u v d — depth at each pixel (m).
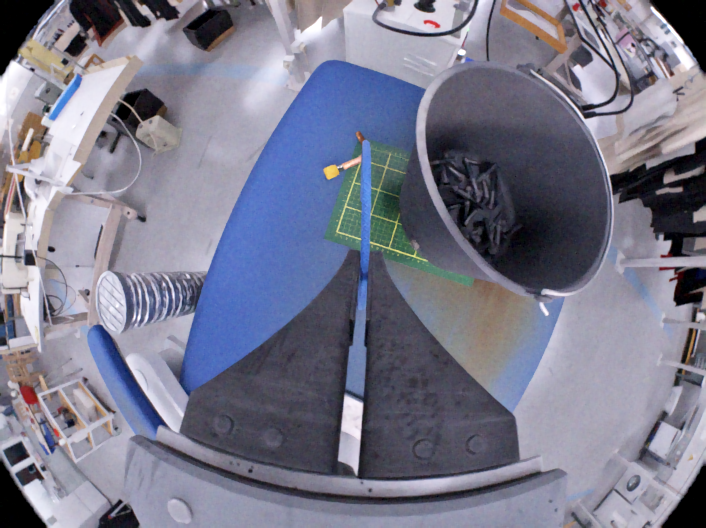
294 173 0.491
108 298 0.296
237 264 0.489
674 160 0.376
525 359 0.482
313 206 0.492
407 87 0.482
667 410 1.176
